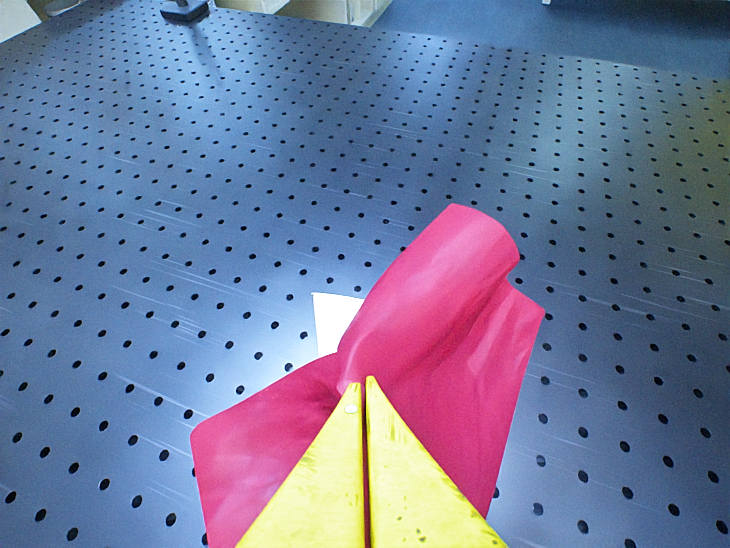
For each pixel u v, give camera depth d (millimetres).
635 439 186
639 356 212
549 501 171
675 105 366
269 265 255
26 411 199
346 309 168
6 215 289
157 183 308
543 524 166
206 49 458
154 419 196
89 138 349
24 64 445
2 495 175
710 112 358
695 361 210
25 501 174
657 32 2150
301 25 495
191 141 343
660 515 166
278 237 270
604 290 239
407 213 283
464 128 347
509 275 247
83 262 260
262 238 270
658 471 177
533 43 2081
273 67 426
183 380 208
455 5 2432
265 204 291
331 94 388
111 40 482
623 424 190
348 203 290
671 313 228
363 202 290
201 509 171
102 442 189
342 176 309
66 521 169
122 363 215
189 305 237
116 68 433
